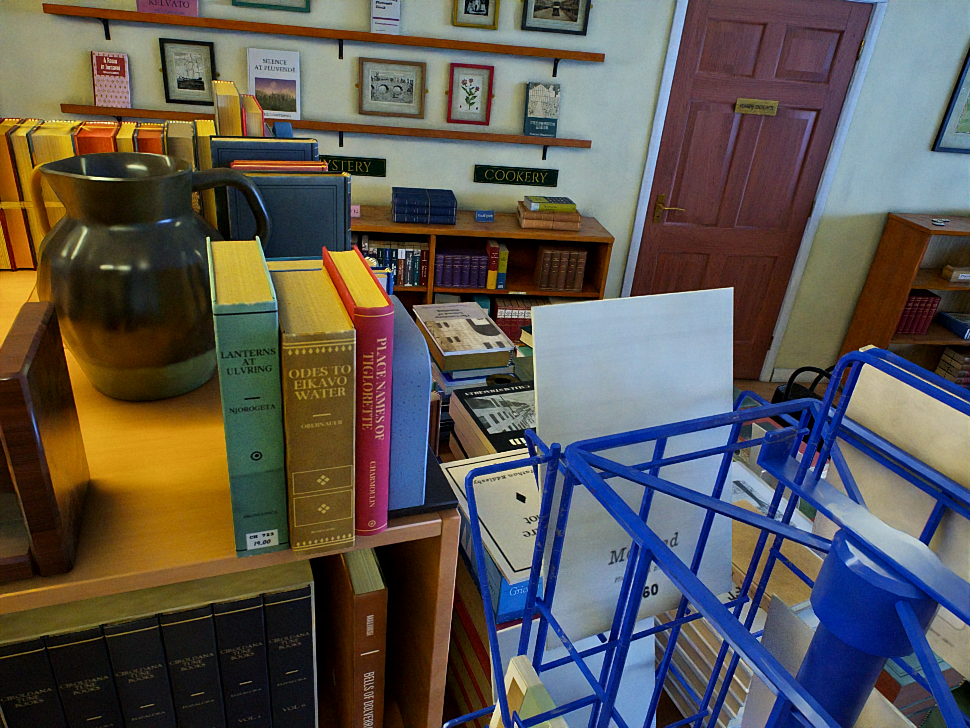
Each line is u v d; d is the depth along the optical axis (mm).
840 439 352
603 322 356
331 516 481
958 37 3410
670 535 394
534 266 3649
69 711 518
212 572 484
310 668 586
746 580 416
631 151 3462
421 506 537
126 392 636
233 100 879
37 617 495
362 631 595
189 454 584
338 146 3272
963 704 1298
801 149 3579
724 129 3477
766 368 4161
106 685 519
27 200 870
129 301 576
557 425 352
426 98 3224
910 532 328
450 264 3264
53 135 853
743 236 3757
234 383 421
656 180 3550
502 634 443
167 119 3037
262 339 414
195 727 570
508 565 634
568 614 371
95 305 573
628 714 497
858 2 3316
